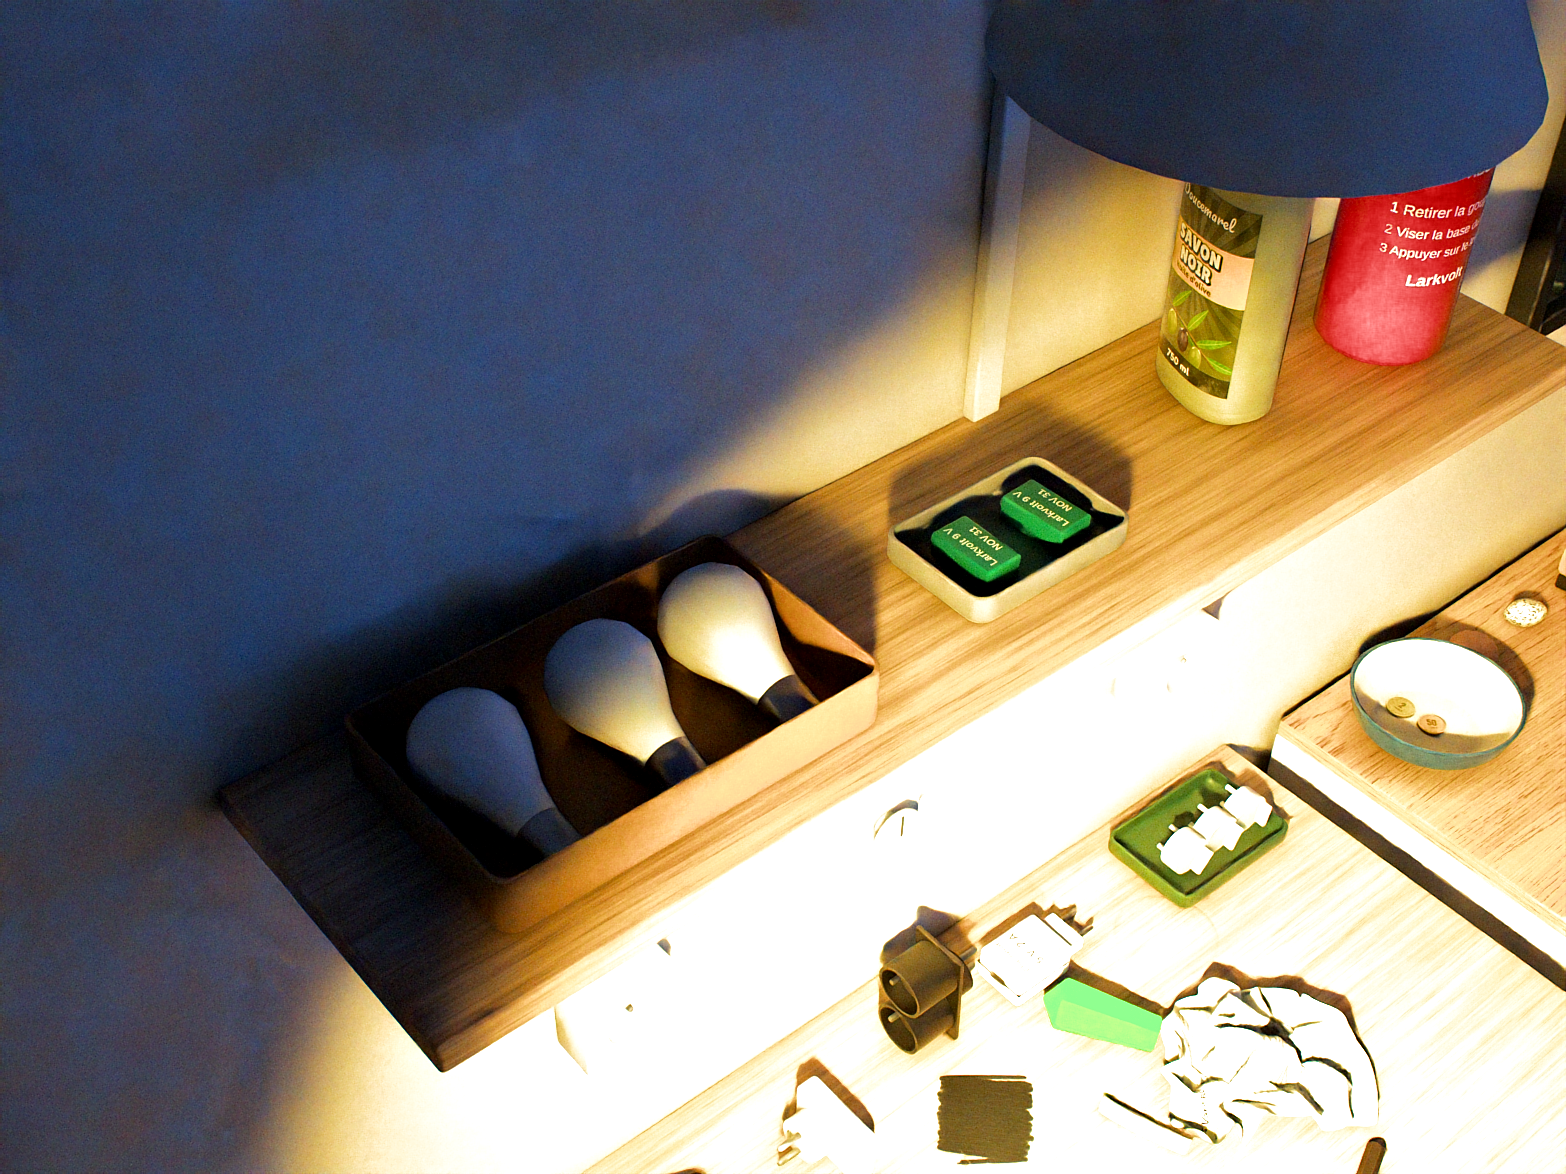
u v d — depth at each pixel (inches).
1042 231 46.50
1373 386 49.67
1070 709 60.46
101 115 29.67
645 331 39.67
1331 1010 59.32
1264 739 71.61
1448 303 49.44
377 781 37.79
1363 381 49.82
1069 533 44.03
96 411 32.37
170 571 35.13
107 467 33.09
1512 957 62.59
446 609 40.24
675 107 37.00
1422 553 71.88
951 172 43.20
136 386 32.61
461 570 39.92
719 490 43.87
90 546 33.73
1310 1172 56.65
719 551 42.51
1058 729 60.66
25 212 29.71
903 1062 59.14
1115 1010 59.20
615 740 38.46
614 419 40.46
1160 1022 59.17
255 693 38.05
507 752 36.95
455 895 36.85
